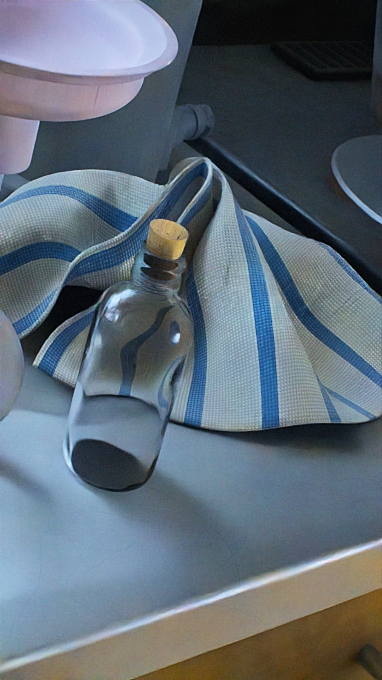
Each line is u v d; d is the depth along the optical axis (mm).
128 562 604
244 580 616
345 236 917
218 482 667
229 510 652
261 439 705
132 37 584
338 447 718
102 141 820
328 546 650
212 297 733
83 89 534
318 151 1017
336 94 1120
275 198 946
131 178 757
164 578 602
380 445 730
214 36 1258
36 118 538
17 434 655
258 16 1278
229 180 936
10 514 608
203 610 601
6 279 718
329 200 955
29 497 621
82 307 759
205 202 748
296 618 653
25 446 649
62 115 537
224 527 641
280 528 652
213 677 652
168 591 596
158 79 818
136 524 626
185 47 827
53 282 718
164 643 595
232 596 610
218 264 734
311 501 675
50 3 606
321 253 793
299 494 677
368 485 698
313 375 715
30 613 563
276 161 983
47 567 587
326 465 702
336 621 697
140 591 591
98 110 544
